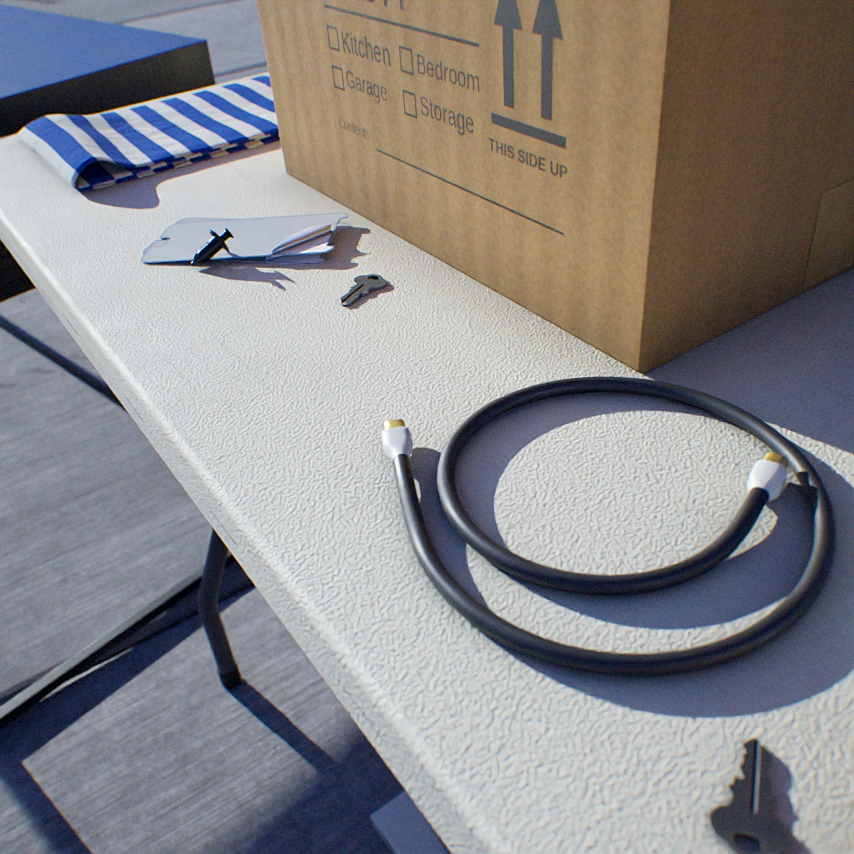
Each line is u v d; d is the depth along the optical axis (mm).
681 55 347
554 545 345
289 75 632
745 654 292
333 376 457
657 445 390
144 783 1101
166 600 1324
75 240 629
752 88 381
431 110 498
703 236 411
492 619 307
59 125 790
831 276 497
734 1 350
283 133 680
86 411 1798
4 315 2177
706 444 388
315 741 1132
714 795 257
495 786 264
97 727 1174
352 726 1146
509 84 432
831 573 322
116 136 797
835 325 460
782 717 276
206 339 498
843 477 364
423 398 434
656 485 369
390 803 1031
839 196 462
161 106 874
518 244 479
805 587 308
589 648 303
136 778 1108
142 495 1564
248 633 1287
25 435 1745
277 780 1091
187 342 497
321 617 325
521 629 303
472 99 463
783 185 429
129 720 1179
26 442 1725
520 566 327
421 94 501
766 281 460
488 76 444
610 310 436
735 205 414
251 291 543
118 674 1244
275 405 439
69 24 1179
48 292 608
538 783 264
